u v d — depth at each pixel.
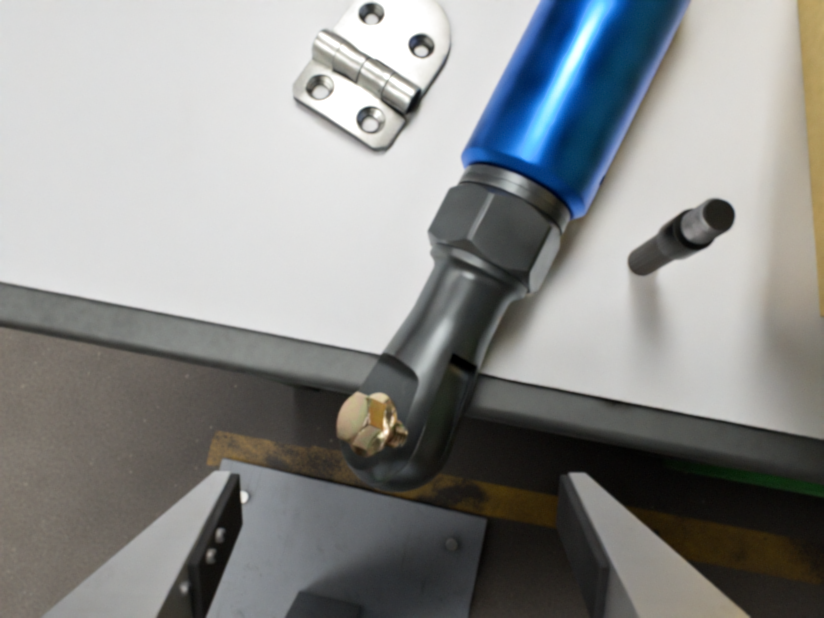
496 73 0.232
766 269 0.224
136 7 0.232
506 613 1.037
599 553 0.123
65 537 1.031
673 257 0.192
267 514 1.036
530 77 0.188
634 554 0.121
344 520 1.038
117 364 1.079
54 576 1.021
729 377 0.217
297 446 1.067
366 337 0.215
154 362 1.081
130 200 0.220
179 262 0.217
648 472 1.081
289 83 0.229
